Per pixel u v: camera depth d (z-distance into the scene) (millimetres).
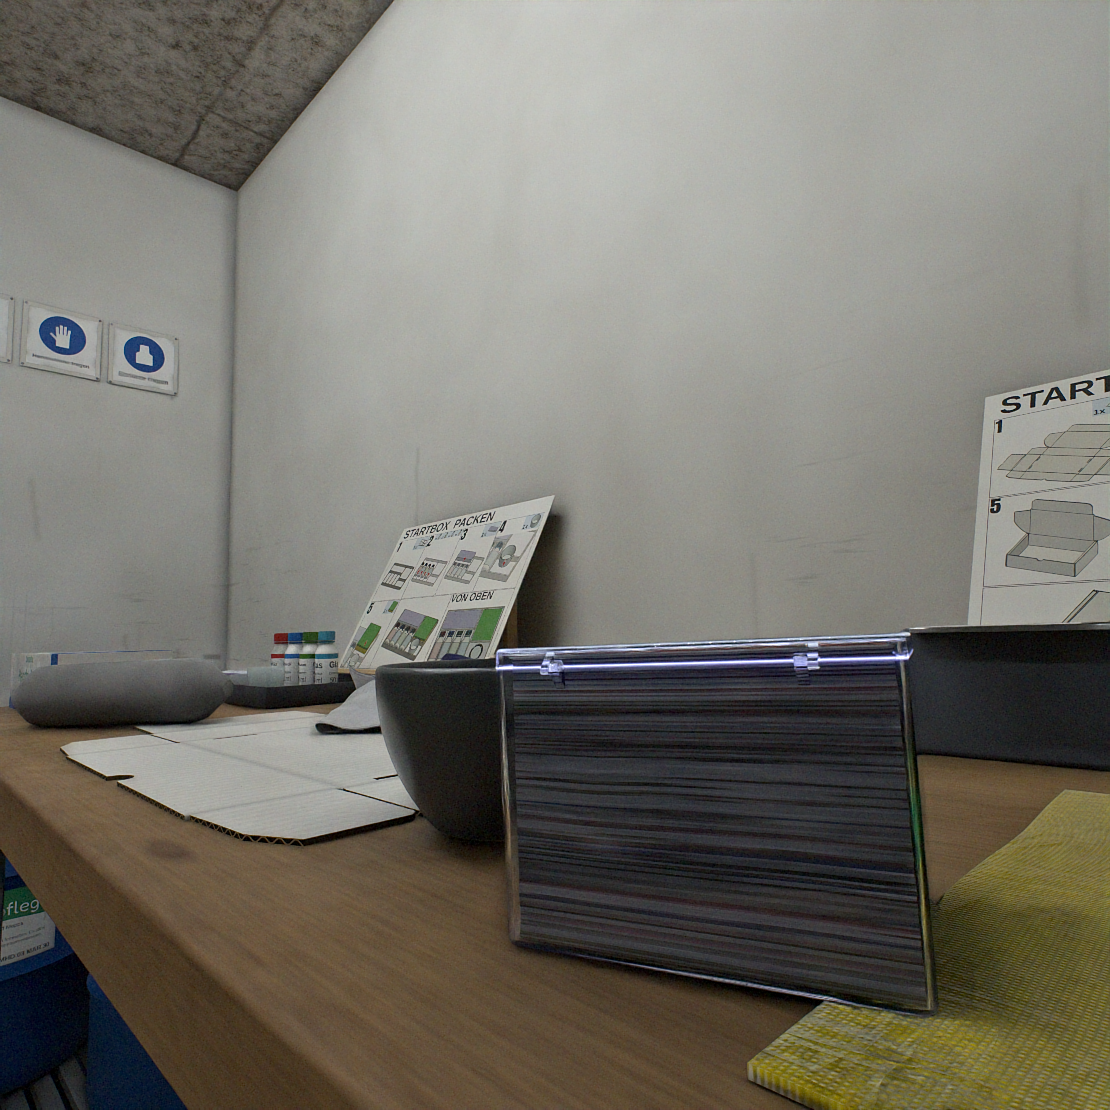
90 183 1934
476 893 213
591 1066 126
